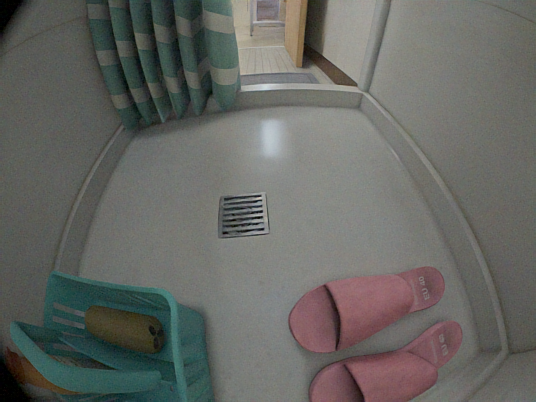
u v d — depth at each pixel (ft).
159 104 1.304
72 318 0.392
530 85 0.312
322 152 1.503
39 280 0.322
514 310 0.443
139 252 0.891
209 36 0.980
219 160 1.386
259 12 11.707
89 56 0.667
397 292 0.626
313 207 1.181
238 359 0.640
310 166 1.396
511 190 0.583
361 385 0.463
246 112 1.840
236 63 1.352
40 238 0.417
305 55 4.517
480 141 0.762
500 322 0.494
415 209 1.218
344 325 0.621
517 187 0.541
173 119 1.762
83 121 0.838
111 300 0.626
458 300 0.801
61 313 0.329
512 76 0.402
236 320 0.759
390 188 1.322
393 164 1.492
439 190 1.103
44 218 0.477
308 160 1.434
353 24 1.975
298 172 1.352
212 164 1.357
